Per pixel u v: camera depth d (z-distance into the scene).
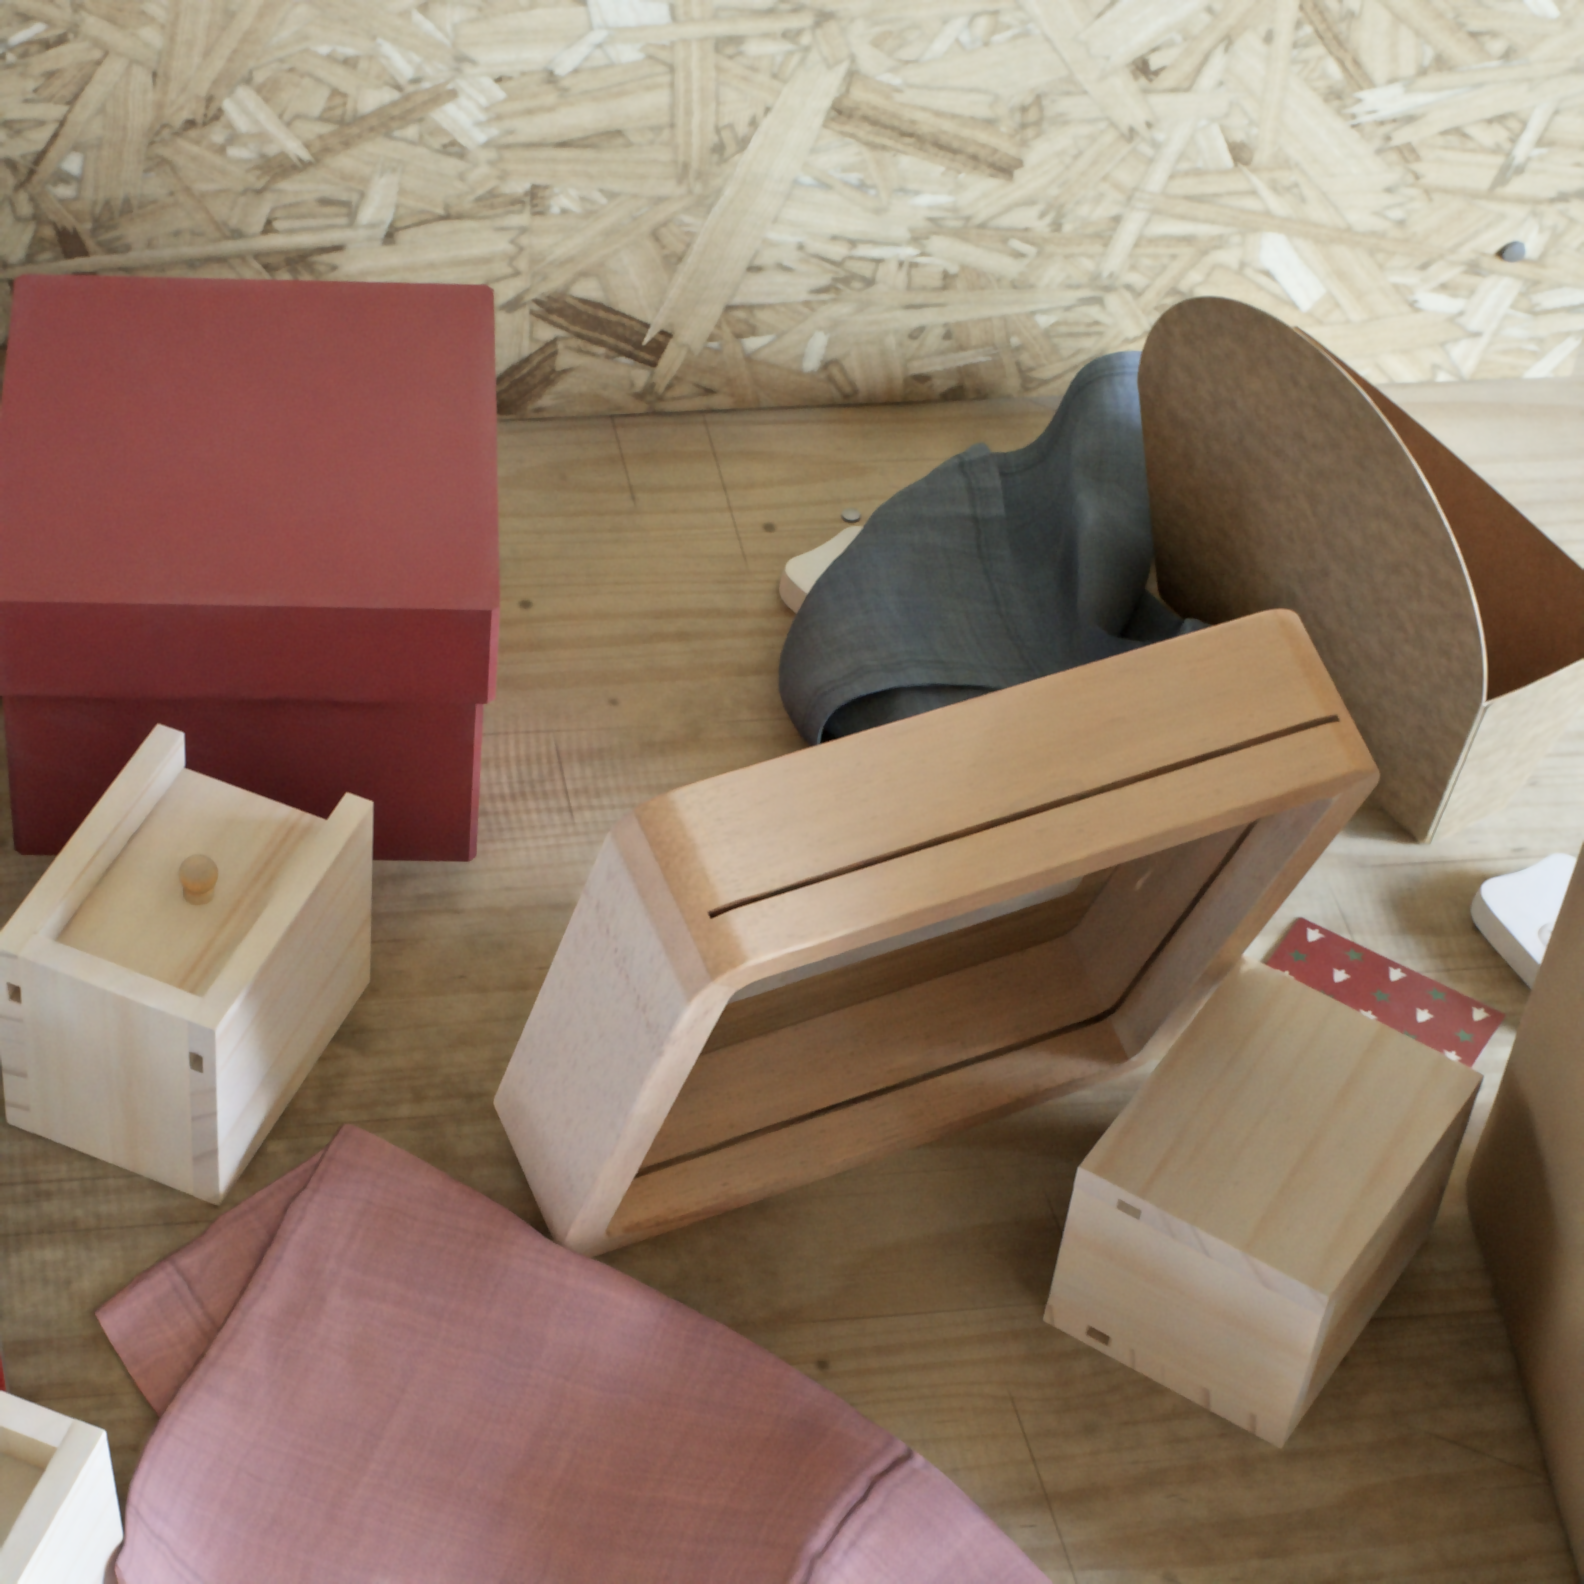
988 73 1.103
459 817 1.049
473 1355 0.950
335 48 1.065
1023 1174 1.008
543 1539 0.923
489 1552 0.919
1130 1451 0.956
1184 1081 0.953
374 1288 0.959
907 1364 0.968
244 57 1.063
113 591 0.985
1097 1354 0.974
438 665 1.004
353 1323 0.956
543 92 1.086
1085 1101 1.025
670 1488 0.924
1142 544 1.127
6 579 0.985
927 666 1.086
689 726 1.100
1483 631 1.091
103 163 1.082
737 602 1.133
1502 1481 0.958
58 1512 0.840
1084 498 1.114
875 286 1.155
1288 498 1.052
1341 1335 0.958
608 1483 0.929
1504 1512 0.953
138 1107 0.967
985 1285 0.985
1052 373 1.190
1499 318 1.199
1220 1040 0.962
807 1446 0.921
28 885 1.046
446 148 1.096
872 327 1.167
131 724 1.018
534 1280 0.952
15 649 0.993
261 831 0.991
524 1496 0.930
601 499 1.156
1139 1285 0.950
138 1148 0.979
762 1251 0.987
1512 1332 0.976
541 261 1.131
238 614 0.987
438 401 1.038
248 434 1.025
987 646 1.107
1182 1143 0.941
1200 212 1.151
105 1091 0.968
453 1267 0.958
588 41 1.075
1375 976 1.058
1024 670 1.104
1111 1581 0.933
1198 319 1.042
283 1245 0.967
